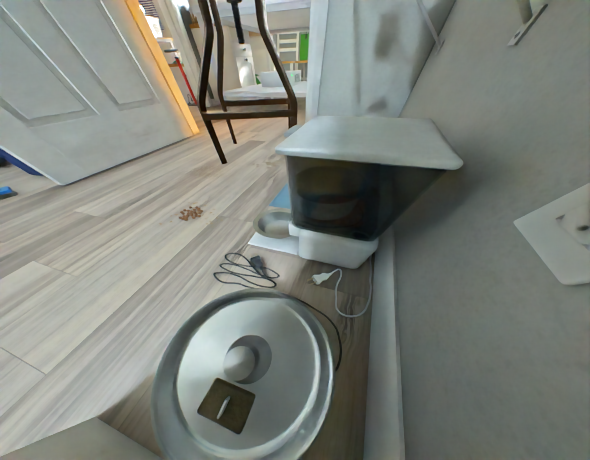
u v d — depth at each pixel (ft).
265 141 3.739
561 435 0.290
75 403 0.863
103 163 2.781
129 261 1.494
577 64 0.453
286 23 5.286
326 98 2.762
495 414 0.382
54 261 1.516
